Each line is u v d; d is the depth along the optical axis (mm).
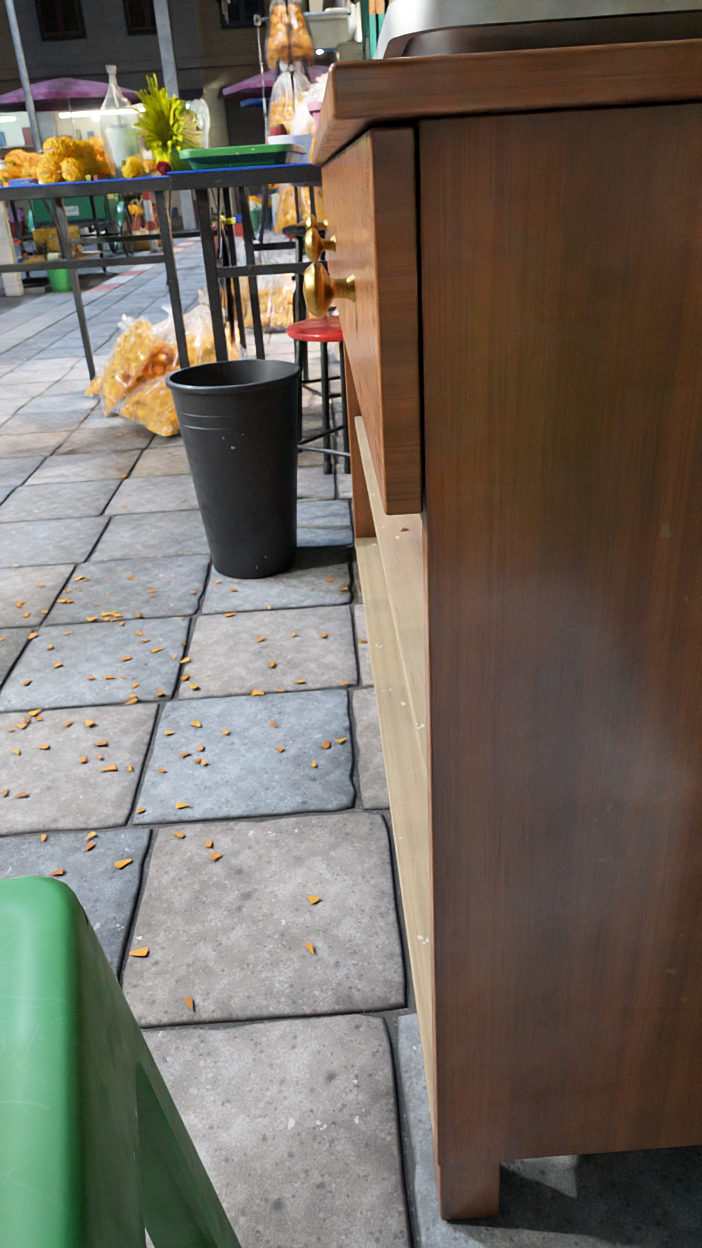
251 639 1530
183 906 971
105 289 7100
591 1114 603
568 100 305
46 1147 278
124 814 1122
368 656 1451
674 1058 578
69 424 3033
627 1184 681
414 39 362
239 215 6701
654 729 452
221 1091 771
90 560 1912
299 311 2352
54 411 3228
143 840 1074
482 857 488
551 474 384
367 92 301
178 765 1209
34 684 1433
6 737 1297
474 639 422
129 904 979
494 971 531
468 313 351
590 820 478
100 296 6662
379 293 347
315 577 1748
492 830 479
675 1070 584
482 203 332
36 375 3898
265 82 13002
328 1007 843
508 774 461
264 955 903
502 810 472
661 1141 621
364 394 498
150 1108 512
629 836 485
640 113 321
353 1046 803
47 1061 306
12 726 1323
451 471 382
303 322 2041
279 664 1446
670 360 363
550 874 496
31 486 2411
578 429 375
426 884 846
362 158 366
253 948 913
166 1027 839
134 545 1968
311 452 2546
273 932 930
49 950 351
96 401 3339
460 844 482
